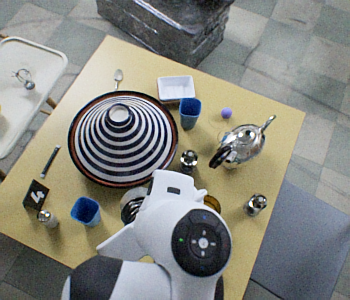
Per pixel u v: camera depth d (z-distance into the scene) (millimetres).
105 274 359
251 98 1122
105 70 1144
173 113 1086
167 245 343
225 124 1077
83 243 909
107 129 862
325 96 2039
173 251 338
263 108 1108
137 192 679
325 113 1989
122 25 2149
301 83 2072
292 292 1146
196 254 341
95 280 350
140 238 452
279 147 1051
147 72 1148
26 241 905
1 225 919
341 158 1873
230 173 1009
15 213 934
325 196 1778
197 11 1808
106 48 1183
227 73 2079
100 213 944
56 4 2254
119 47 1187
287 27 2255
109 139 867
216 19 1878
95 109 962
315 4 2352
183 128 1065
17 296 1522
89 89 1110
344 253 1207
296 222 1246
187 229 346
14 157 1797
